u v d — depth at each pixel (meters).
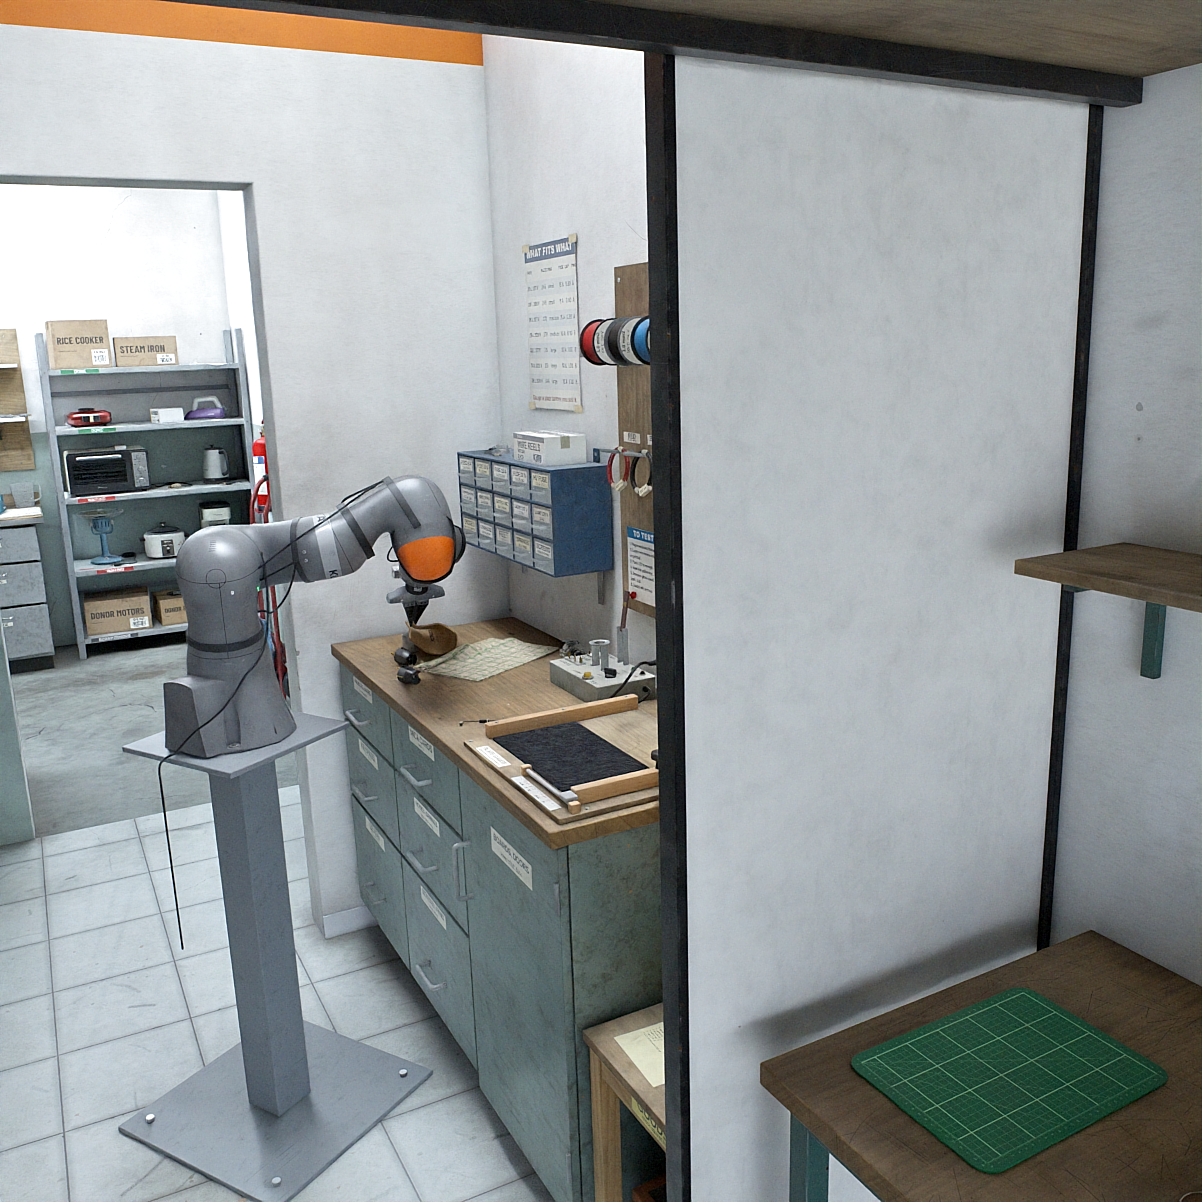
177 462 6.826
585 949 1.905
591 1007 1.935
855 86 1.196
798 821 1.353
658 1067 1.807
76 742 4.977
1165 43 1.159
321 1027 2.788
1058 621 1.516
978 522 1.407
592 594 2.824
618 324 2.265
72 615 6.698
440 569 2.314
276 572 2.228
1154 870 1.449
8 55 2.472
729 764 1.285
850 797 1.388
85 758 4.772
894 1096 1.213
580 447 2.663
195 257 6.659
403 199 2.956
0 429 6.256
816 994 1.424
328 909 3.229
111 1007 2.918
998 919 1.573
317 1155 2.337
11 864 3.773
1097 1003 1.374
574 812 1.861
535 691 2.576
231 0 0.841
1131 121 1.337
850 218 1.225
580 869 1.870
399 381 3.042
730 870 1.316
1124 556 1.333
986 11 1.032
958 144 1.279
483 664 2.793
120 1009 2.908
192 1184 2.278
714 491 1.205
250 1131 2.415
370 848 3.022
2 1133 2.441
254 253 2.851
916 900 1.482
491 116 2.988
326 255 2.888
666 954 1.314
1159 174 1.314
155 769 4.621
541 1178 2.137
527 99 2.782
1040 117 1.333
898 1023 1.348
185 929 3.312
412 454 3.098
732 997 1.355
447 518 2.313
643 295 2.363
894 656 1.380
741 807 1.306
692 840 1.280
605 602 2.765
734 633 1.254
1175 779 1.404
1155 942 1.462
